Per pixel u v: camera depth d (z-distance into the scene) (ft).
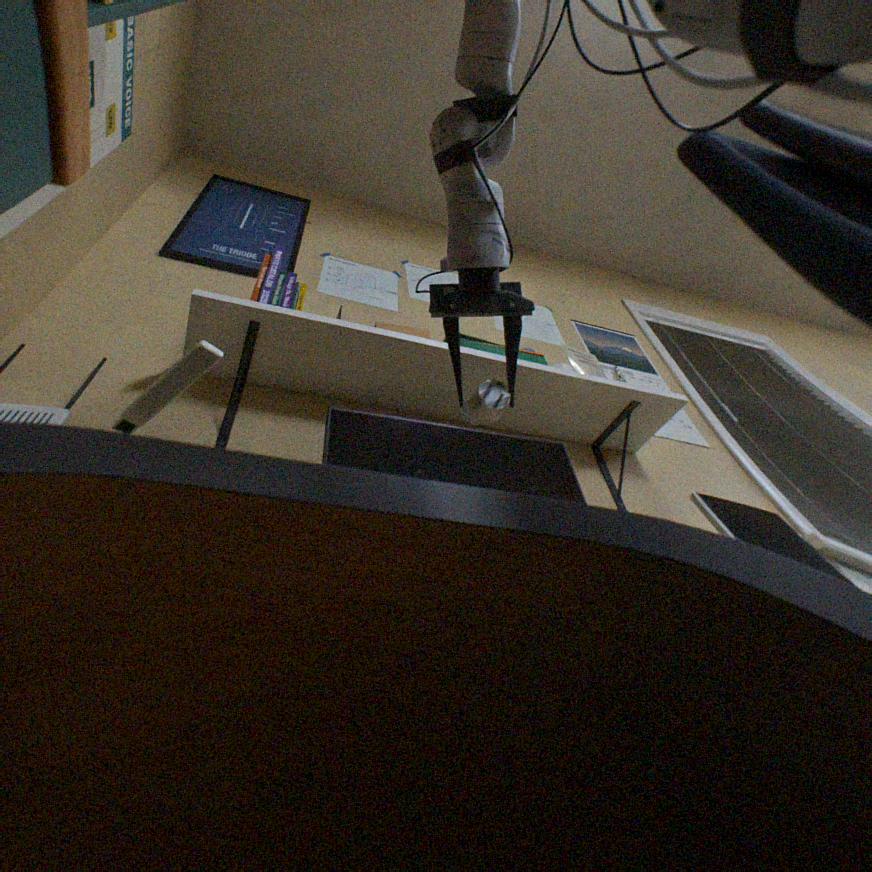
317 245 5.582
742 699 1.263
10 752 1.189
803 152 0.866
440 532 0.920
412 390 3.802
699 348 6.604
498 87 1.809
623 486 4.042
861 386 7.095
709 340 6.908
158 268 4.414
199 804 1.514
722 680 1.236
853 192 0.852
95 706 1.187
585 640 1.208
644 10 5.620
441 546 0.952
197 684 1.229
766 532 3.228
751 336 7.278
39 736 1.190
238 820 1.597
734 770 1.428
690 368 6.120
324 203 6.495
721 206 7.171
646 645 1.200
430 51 5.790
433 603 1.101
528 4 5.542
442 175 1.891
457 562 0.994
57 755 1.244
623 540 0.995
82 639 1.047
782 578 1.083
